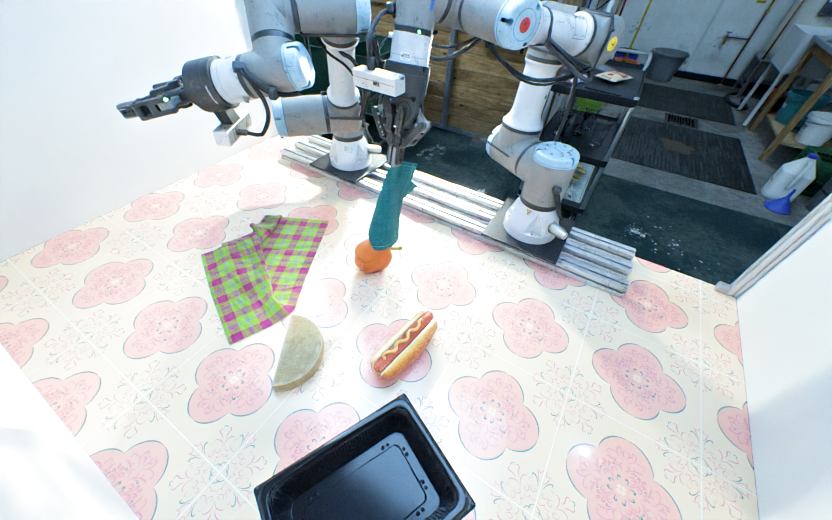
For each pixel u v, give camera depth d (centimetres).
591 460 49.4
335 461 46.3
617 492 46.6
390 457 48.7
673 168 296.8
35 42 65.4
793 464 43.8
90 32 71.3
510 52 271.5
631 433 52.2
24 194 72.6
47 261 74.3
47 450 39.0
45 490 31.7
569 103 67.7
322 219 87.9
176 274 72.8
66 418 51.3
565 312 68.6
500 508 44.9
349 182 98.8
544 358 61.0
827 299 50.3
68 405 52.6
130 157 86.4
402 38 50.5
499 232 80.7
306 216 88.6
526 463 48.8
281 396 54.7
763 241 228.9
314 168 103.9
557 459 49.3
